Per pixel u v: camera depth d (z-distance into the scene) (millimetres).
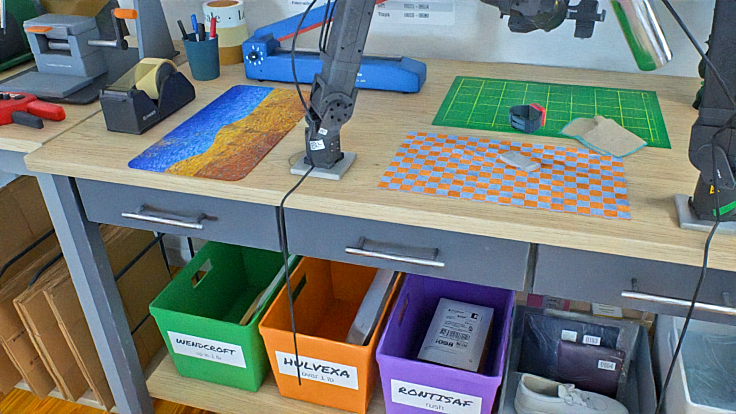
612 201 965
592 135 1160
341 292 1835
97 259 1296
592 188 1002
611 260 940
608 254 936
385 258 1008
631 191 993
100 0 1450
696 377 1559
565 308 1737
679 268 914
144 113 1214
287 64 1423
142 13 1482
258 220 1103
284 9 1677
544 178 1034
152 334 1859
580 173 1046
